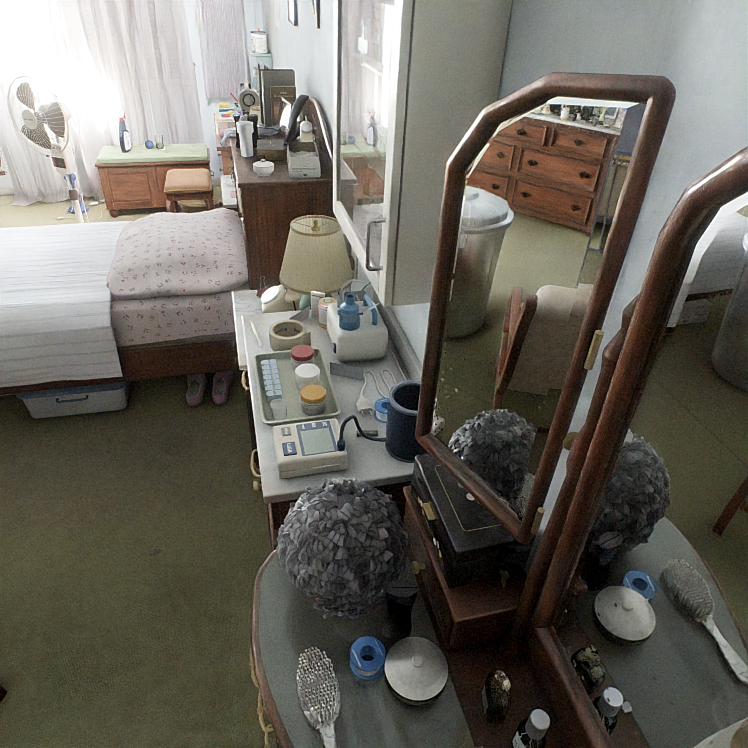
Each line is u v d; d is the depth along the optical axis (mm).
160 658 1636
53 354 2174
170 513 2068
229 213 2772
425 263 1009
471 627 889
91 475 2197
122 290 2214
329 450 1138
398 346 1510
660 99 462
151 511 2071
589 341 601
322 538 858
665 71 543
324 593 871
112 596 1787
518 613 862
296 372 1344
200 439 2392
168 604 1776
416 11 772
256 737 1480
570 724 805
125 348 2311
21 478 2165
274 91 2605
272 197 2069
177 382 2701
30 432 2373
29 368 2177
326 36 2087
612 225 536
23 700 1519
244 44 4367
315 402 1269
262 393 1341
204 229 2546
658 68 552
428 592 991
